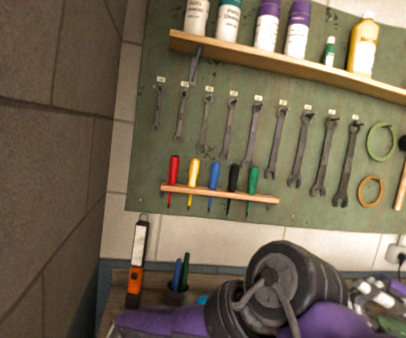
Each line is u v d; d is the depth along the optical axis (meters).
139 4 0.792
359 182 0.980
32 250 0.344
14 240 0.289
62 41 0.354
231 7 0.710
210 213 0.907
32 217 0.336
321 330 0.186
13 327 0.306
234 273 1.004
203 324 0.272
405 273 1.157
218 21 0.731
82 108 0.500
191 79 0.812
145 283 0.932
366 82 0.776
